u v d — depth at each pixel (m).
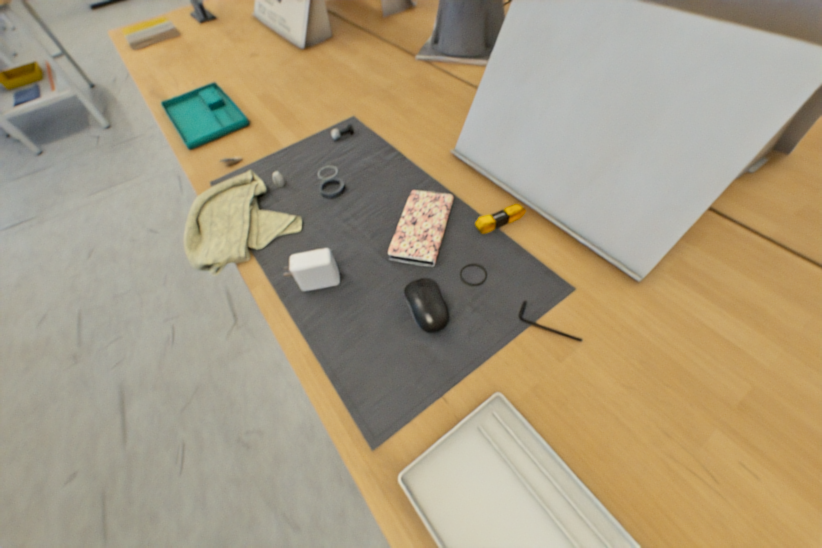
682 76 0.480
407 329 0.558
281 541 1.120
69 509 1.226
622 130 0.545
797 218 0.617
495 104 0.699
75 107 3.008
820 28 0.503
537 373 0.501
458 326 0.553
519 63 0.647
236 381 1.445
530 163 0.667
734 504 0.397
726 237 0.607
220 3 1.581
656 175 0.523
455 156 0.801
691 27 0.464
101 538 1.168
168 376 1.485
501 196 0.714
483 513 0.410
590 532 0.391
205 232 0.685
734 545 0.377
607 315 0.543
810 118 0.612
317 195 0.763
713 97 0.461
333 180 0.773
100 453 1.327
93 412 1.422
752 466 0.416
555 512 0.404
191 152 0.906
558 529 0.395
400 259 0.637
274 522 1.151
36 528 1.201
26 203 2.278
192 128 0.969
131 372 1.511
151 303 1.717
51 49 3.874
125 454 1.317
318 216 0.725
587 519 0.393
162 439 1.336
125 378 1.497
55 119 2.914
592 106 0.570
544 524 0.399
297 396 1.387
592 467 0.429
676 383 0.477
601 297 0.562
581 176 0.603
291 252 0.674
